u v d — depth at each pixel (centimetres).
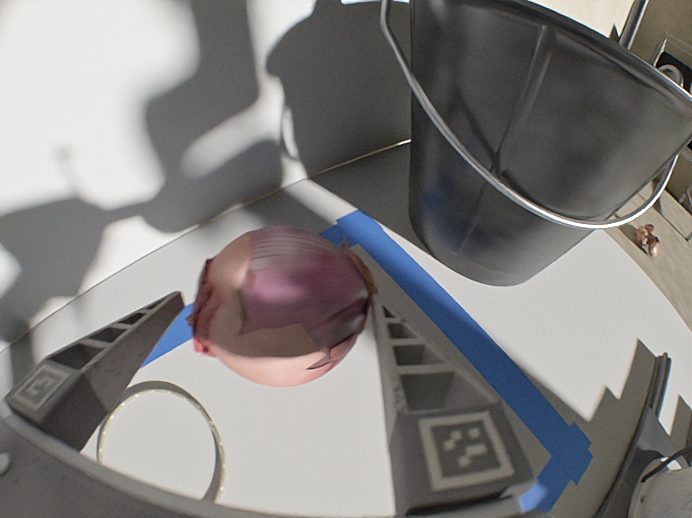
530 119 13.0
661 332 24.3
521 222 19.6
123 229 26.4
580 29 6.8
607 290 29.0
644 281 30.0
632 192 13.6
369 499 17.3
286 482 18.0
